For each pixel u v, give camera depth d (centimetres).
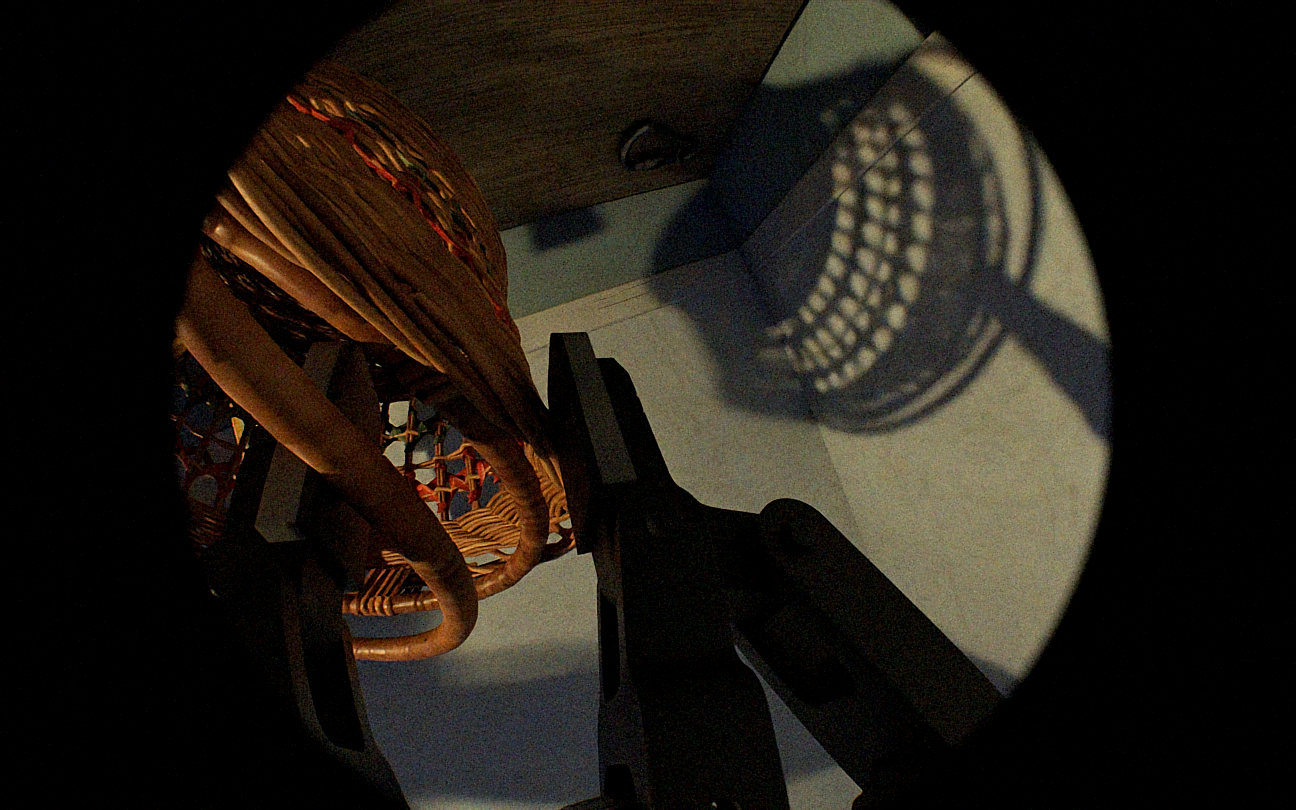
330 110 9.5
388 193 8.0
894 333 33.6
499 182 35.9
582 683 39.4
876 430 39.7
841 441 45.4
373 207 7.1
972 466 30.5
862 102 27.6
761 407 47.4
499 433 8.7
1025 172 19.4
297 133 6.3
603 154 38.0
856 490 45.9
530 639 39.1
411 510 5.9
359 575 5.8
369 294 5.6
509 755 36.9
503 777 36.4
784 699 6.0
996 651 32.4
